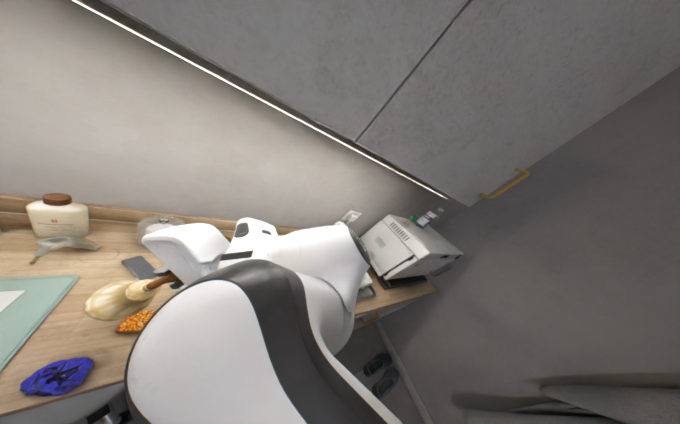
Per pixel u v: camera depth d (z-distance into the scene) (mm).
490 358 958
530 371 848
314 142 521
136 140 384
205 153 448
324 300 138
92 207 443
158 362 75
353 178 686
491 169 414
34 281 326
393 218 885
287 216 729
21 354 261
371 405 73
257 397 67
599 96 336
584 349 761
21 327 279
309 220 797
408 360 1250
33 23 249
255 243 226
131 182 444
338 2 138
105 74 303
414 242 760
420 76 201
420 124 251
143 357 78
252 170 525
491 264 1076
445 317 1166
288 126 464
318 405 65
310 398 67
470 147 327
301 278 137
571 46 235
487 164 391
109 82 311
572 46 235
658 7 233
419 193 927
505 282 1006
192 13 120
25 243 365
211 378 70
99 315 268
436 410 1057
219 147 448
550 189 987
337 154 579
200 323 82
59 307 315
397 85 200
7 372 245
